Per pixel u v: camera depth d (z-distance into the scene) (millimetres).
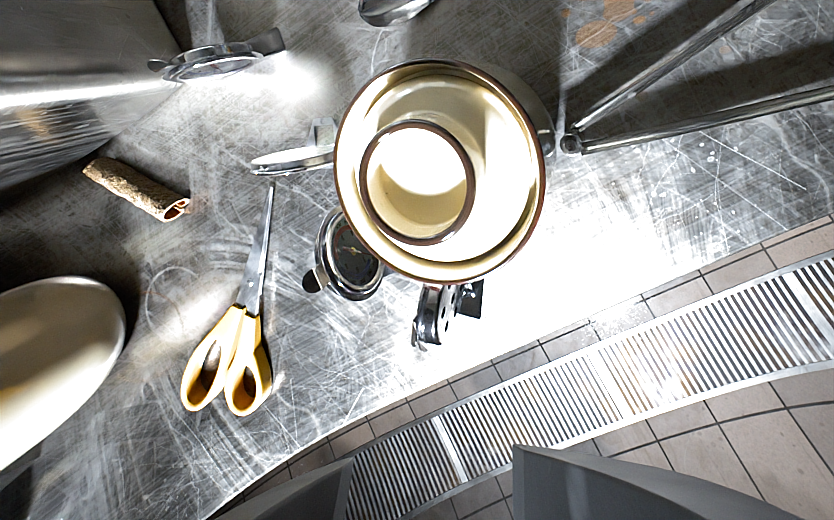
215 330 387
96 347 395
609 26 296
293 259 376
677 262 294
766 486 1046
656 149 293
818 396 1004
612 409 1123
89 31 326
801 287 992
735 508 55
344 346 368
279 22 366
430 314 272
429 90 236
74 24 321
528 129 223
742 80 277
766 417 1032
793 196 273
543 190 223
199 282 405
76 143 380
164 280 415
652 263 298
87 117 343
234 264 393
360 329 363
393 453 1299
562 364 1149
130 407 426
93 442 433
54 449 440
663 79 289
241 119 382
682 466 1088
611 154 301
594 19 298
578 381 1141
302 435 383
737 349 1035
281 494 73
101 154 425
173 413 415
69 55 306
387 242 259
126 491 424
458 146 210
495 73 256
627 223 301
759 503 60
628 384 1107
